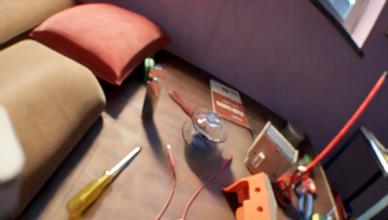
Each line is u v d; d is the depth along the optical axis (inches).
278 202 16.11
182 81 24.55
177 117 18.94
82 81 11.75
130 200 11.24
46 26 14.88
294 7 20.42
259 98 30.85
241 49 26.83
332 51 21.59
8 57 10.26
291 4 20.34
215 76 30.81
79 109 11.19
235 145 19.61
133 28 19.01
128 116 16.29
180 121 18.69
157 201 11.98
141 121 16.53
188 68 28.23
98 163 12.00
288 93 28.55
